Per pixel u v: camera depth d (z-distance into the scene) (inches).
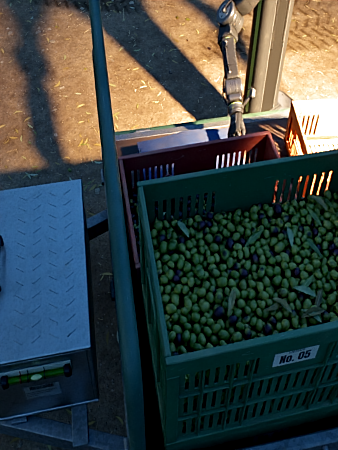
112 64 134.52
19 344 52.45
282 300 39.36
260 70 97.70
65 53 137.20
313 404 42.55
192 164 63.54
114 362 86.04
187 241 43.06
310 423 45.51
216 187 43.71
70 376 55.67
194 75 132.05
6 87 128.53
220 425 41.28
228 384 36.88
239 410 40.40
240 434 42.51
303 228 44.21
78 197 64.17
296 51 138.75
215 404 38.66
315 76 132.29
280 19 93.53
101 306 92.27
